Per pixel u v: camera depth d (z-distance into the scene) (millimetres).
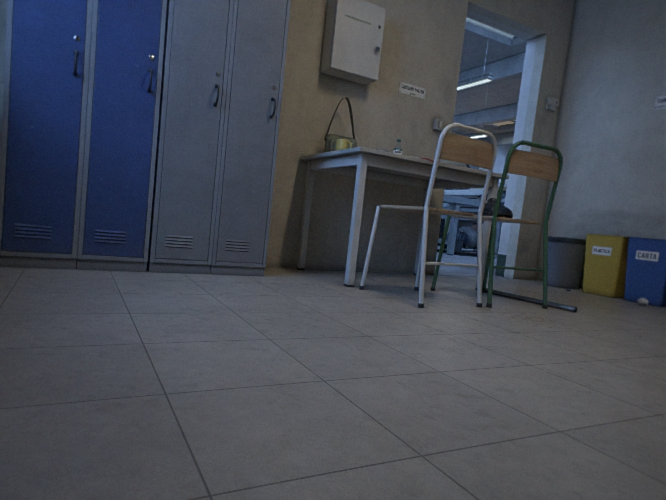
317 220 3212
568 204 4089
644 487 722
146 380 925
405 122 3464
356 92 3247
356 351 1287
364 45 3065
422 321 1805
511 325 1924
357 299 2157
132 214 2244
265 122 2500
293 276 2732
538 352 1507
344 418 844
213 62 2343
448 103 3631
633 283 3333
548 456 786
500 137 19464
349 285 2533
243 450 695
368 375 1095
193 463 647
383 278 3121
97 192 2166
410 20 3388
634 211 3615
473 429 858
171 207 2323
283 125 3025
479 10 3738
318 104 3123
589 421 963
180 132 2305
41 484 572
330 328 1525
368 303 2080
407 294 2492
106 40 2120
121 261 2253
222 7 2336
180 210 2345
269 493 597
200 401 852
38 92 2023
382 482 650
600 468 765
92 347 1092
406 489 639
